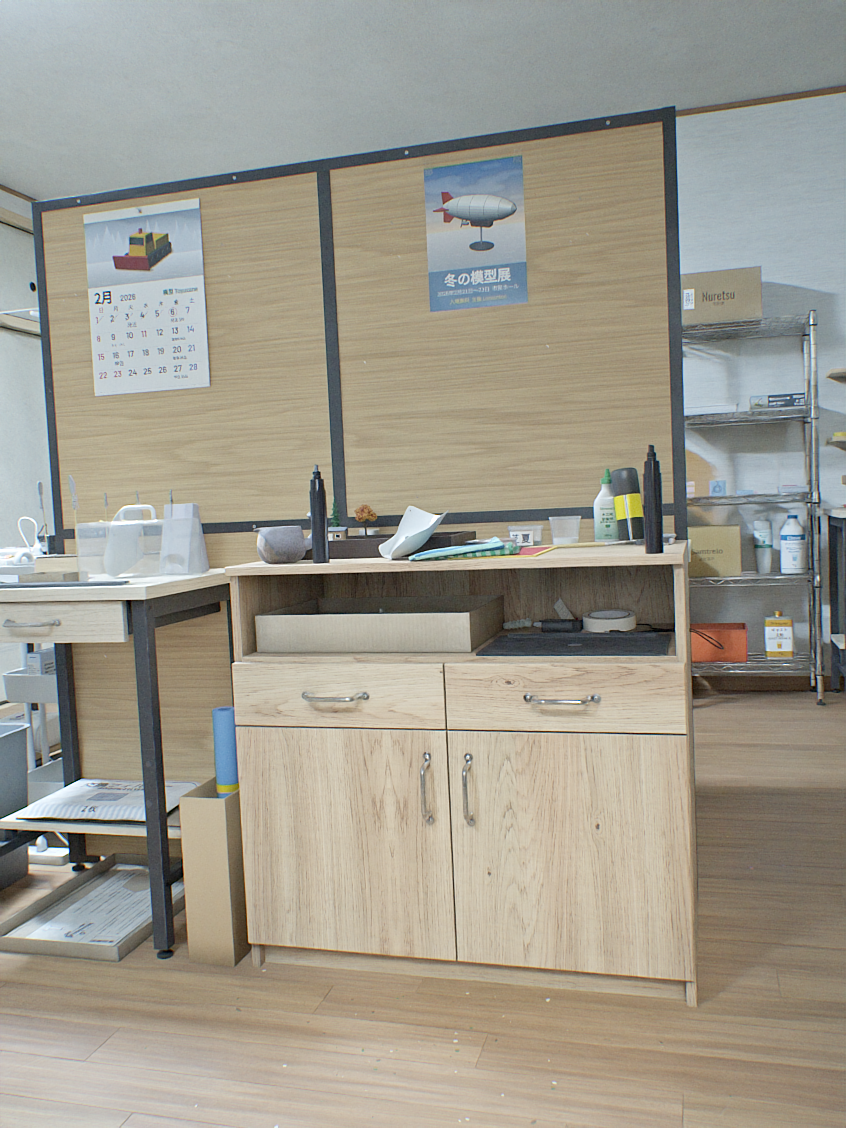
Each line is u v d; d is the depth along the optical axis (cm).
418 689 169.1
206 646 229.8
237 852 186.3
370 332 213.3
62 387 235.0
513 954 168.1
